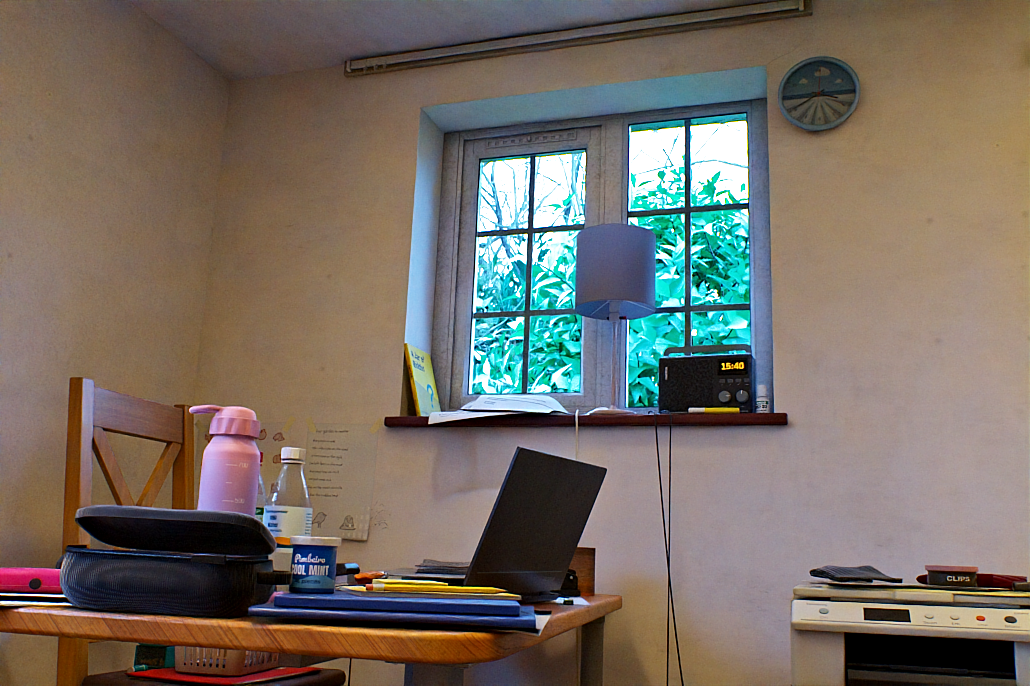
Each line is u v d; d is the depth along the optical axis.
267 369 2.597
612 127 2.616
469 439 2.365
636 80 2.436
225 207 2.765
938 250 2.109
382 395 2.469
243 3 2.449
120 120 2.407
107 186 2.356
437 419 2.304
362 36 2.588
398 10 2.456
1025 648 1.517
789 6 2.307
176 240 2.604
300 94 2.769
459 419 2.286
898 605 1.620
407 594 1.063
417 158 2.598
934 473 2.012
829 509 2.063
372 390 2.481
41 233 2.151
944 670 1.543
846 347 2.127
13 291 2.071
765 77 2.391
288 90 2.786
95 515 1.057
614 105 2.574
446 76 2.622
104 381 2.326
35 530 2.106
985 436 1.996
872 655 1.749
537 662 2.191
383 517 2.393
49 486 2.149
